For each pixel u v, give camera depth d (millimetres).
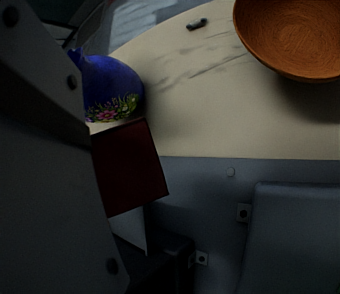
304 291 90
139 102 242
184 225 220
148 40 244
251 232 133
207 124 194
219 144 187
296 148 134
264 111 152
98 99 183
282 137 143
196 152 206
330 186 96
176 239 210
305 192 104
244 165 167
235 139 175
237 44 159
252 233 132
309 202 100
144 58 251
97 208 54
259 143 158
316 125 119
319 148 119
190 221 213
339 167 103
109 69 181
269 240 121
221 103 181
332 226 84
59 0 1465
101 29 1747
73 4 1674
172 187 229
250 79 157
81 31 2219
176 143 223
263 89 150
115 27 1539
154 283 144
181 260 183
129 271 143
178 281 180
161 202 243
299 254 101
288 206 112
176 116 221
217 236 190
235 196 175
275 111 145
